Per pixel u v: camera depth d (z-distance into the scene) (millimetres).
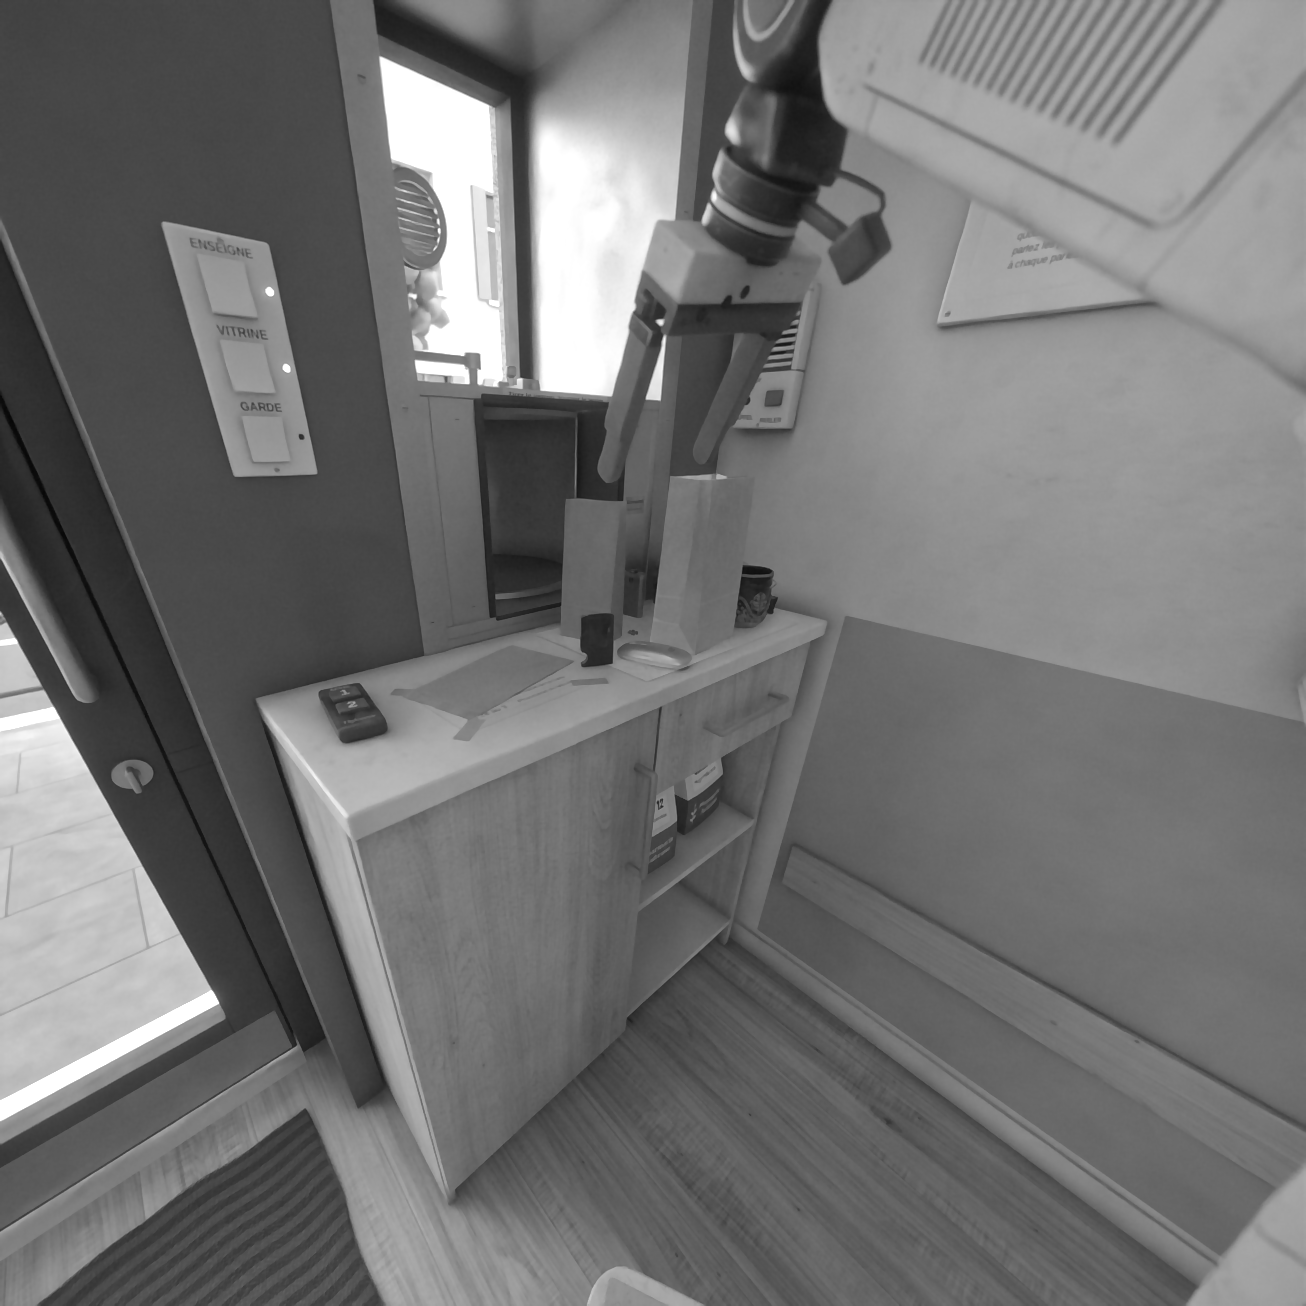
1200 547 626
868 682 970
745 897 1394
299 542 617
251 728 662
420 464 671
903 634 899
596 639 734
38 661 655
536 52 830
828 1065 1183
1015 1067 997
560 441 1034
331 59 482
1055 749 793
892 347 784
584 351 980
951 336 731
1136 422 632
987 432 735
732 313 380
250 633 620
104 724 724
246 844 916
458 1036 730
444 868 583
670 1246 914
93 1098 918
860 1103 1116
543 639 856
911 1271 890
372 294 569
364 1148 1033
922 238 721
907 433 804
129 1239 904
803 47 263
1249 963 710
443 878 588
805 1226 940
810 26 256
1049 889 859
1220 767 672
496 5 741
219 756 650
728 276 352
